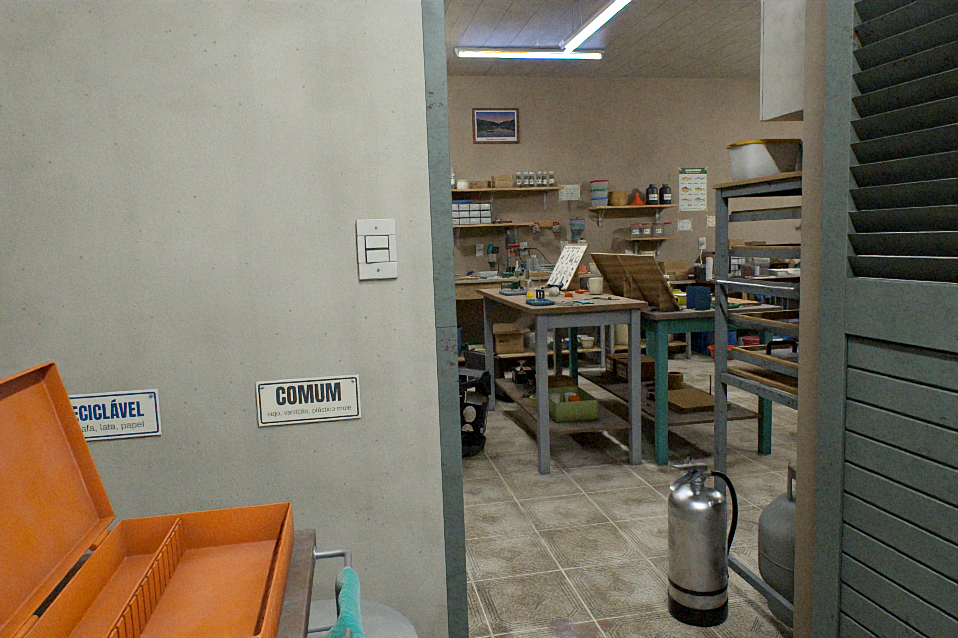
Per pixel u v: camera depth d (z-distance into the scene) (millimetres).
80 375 1242
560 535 2693
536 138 6268
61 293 1221
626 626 2054
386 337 1341
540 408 3343
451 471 1397
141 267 1242
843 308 1434
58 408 772
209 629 646
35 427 721
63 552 700
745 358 2079
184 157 1236
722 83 6557
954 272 1194
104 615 678
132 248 1236
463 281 5643
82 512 763
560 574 2384
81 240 1218
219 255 1265
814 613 1581
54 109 1187
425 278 1344
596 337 6510
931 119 1222
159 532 808
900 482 1333
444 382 1374
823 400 1509
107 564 746
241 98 1243
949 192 1193
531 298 3789
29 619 580
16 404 699
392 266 1322
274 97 1254
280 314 1298
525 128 6239
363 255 1309
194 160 1240
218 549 817
